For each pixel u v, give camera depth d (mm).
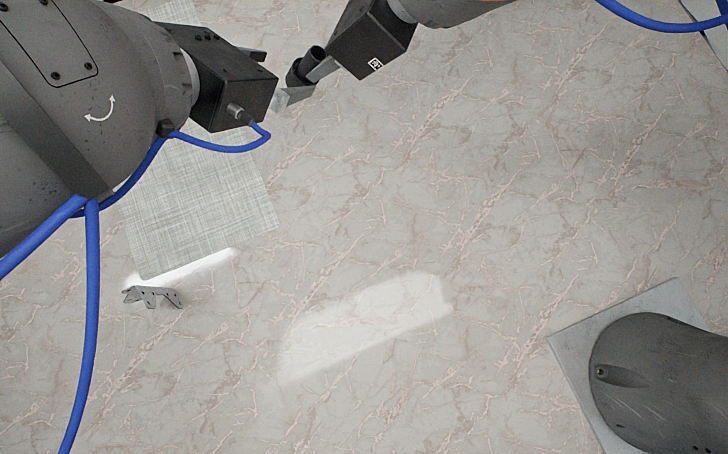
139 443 643
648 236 735
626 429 621
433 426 657
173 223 721
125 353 673
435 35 820
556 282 713
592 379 659
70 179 167
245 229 721
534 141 772
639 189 755
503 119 781
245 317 689
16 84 143
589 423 659
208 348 677
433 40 817
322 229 726
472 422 659
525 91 795
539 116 784
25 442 640
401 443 650
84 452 638
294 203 736
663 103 796
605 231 735
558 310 702
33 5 156
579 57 815
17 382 659
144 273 700
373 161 757
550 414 665
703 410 493
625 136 778
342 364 675
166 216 723
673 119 788
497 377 676
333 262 713
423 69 802
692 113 792
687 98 799
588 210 744
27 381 660
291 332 685
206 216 725
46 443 640
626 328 656
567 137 775
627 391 601
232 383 665
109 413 652
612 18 837
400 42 354
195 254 709
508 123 779
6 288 692
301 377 670
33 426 645
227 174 743
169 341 678
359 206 737
